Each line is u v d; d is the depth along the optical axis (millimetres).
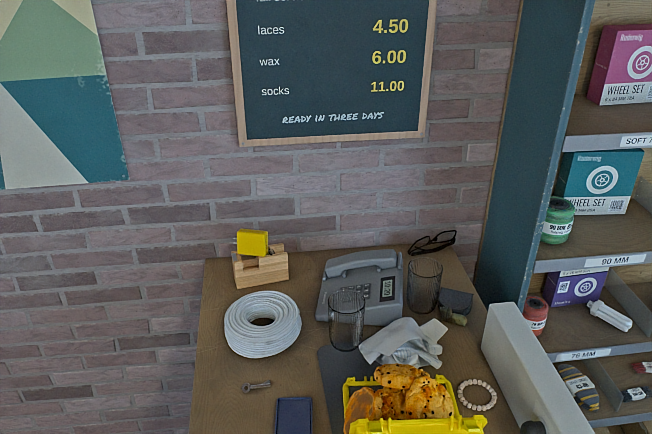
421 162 1453
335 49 1248
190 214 1447
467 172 1485
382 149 1421
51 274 1492
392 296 1274
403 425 827
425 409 907
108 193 1385
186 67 1248
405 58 1279
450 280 1437
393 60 1278
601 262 1342
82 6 1148
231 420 1069
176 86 1270
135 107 1280
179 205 1430
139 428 1853
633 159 1414
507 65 1341
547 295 1671
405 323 1196
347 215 1509
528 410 1006
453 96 1368
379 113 1343
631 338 1546
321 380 1154
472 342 1246
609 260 1342
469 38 1294
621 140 1166
